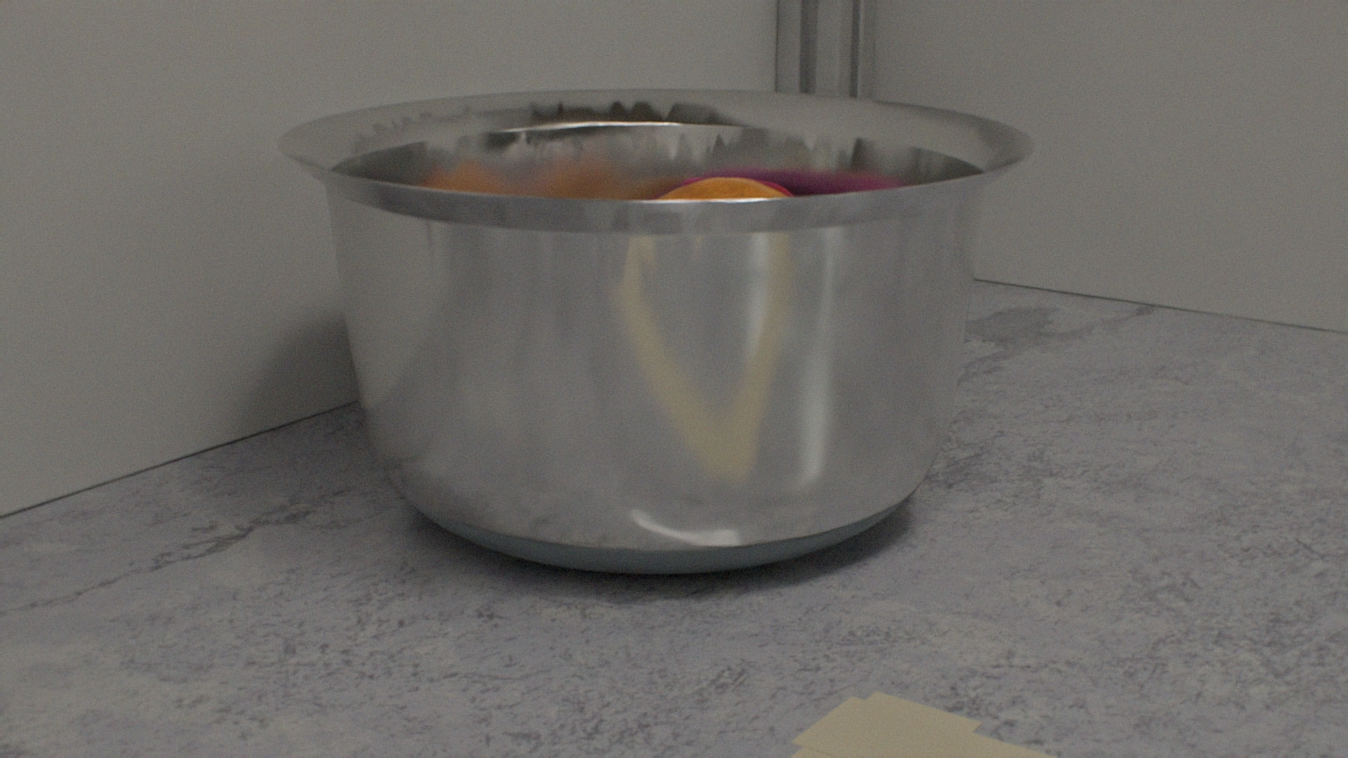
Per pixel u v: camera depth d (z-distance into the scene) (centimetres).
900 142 65.0
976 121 62.8
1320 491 63.5
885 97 96.8
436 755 44.3
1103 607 53.4
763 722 46.1
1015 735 45.5
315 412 71.8
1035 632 51.6
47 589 54.4
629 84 85.3
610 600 53.8
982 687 48.1
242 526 59.7
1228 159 86.6
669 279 48.8
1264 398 74.8
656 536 52.3
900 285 51.9
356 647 50.4
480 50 76.1
